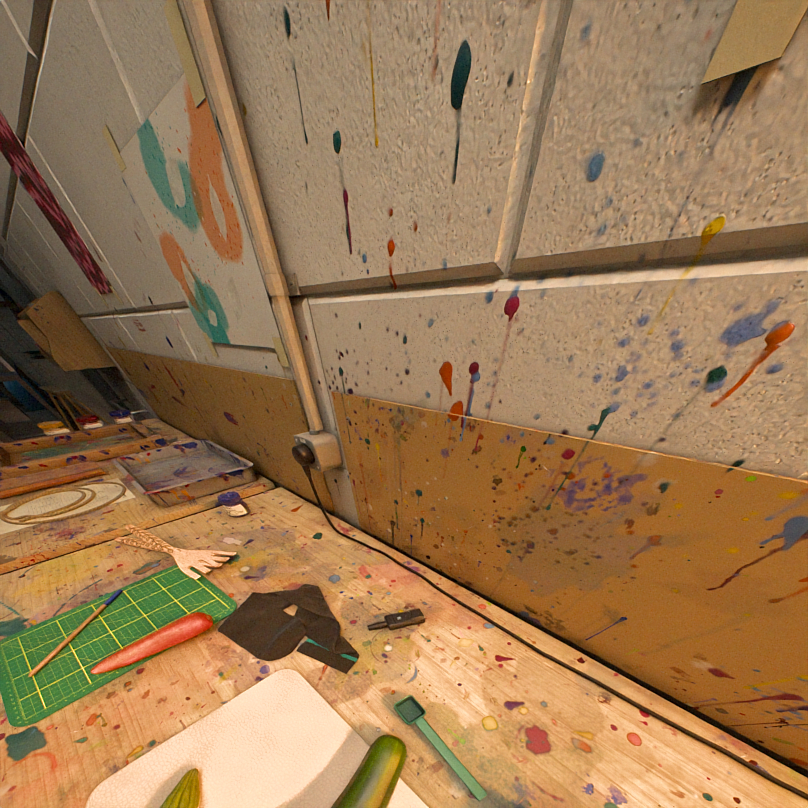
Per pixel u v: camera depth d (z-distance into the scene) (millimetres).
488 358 231
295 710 338
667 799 271
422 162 180
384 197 205
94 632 434
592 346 185
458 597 467
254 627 427
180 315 535
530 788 280
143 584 510
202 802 277
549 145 145
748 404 158
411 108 168
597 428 213
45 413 3857
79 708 352
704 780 281
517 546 343
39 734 331
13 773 303
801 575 187
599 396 199
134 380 1163
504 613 440
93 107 334
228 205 298
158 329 650
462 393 265
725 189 123
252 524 649
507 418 253
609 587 294
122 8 240
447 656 389
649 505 220
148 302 590
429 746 310
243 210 291
